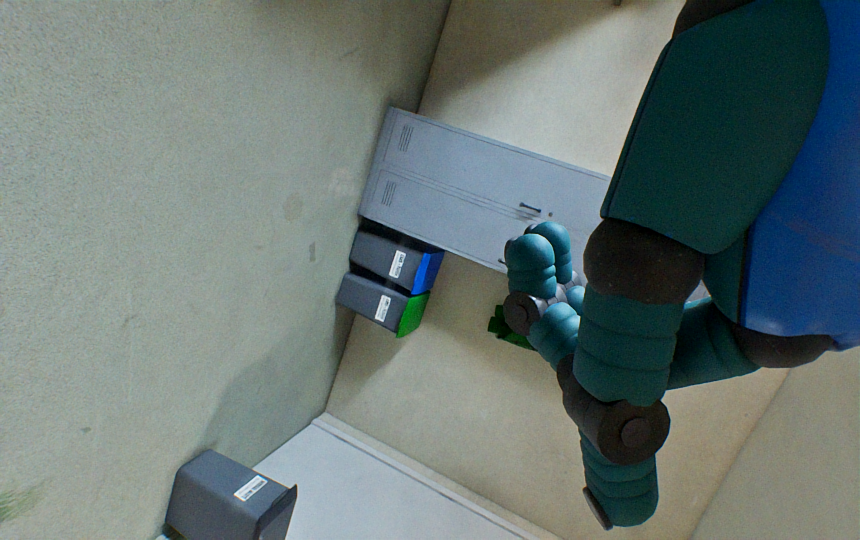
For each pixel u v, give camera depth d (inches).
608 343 3.51
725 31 2.91
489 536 104.08
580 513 109.14
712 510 97.62
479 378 112.23
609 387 3.57
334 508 96.52
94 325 50.54
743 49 2.84
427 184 92.14
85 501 60.22
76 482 57.59
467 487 117.53
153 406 64.06
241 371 81.29
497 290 107.59
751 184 2.93
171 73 47.43
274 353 89.47
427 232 93.60
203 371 71.41
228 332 73.41
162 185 51.61
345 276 103.95
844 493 70.56
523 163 85.73
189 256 59.51
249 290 74.14
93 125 42.62
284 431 108.28
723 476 98.07
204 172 56.44
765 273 3.18
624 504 3.89
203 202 58.16
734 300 3.38
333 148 80.62
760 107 2.80
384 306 101.25
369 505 100.69
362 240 101.13
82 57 40.33
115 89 43.16
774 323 3.25
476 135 87.71
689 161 3.00
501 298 107.57
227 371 77.36
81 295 47.82
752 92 2.80
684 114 3.01
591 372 3.70
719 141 2.90
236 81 55.52
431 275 104.00
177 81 48.37
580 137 97.31
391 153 93.60
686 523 101.86
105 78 42.16
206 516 73.52
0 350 43.91
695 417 98.12
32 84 38.43
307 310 94.93
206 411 76.24
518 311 5.26
